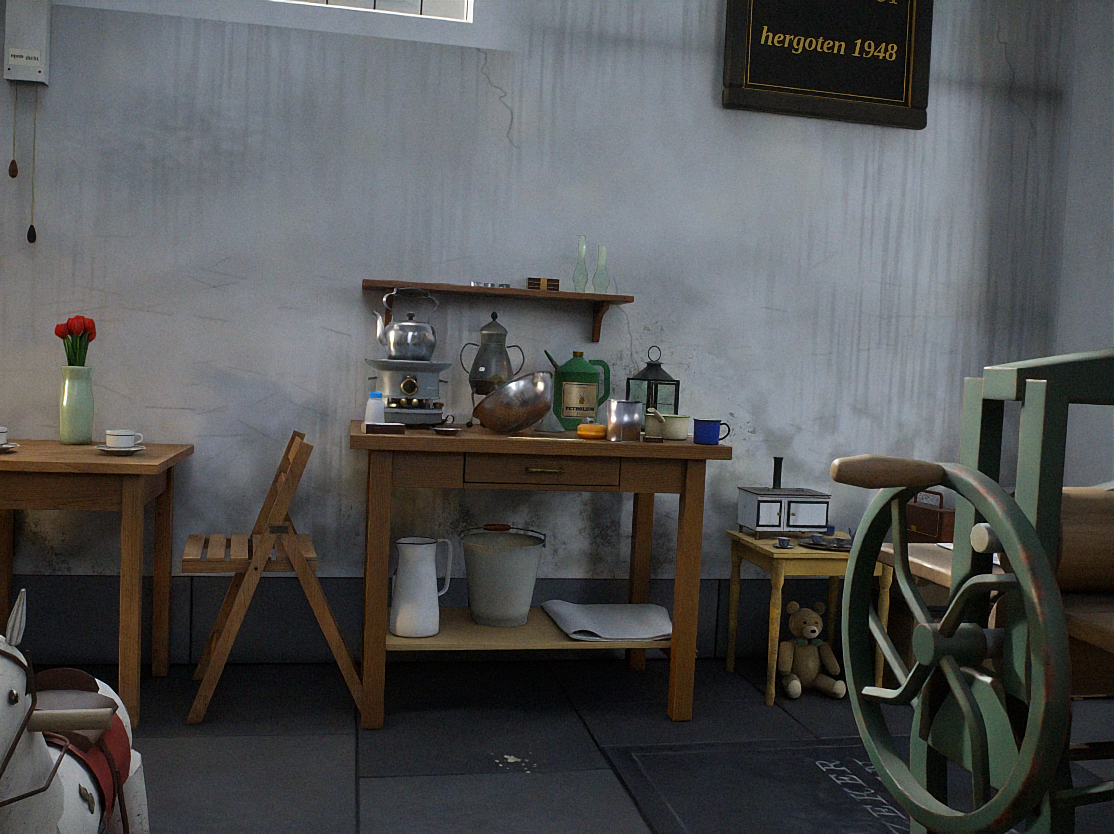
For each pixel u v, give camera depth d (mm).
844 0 3631
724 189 3604
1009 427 3900
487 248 3443
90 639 3256
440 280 3417
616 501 3591
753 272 3645
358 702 2936
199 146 3233
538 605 3557
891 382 3784
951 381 3836
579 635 3025
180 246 3240
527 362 3496
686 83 3552
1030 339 3896
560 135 3471
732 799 2477
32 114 3125
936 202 3778
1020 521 818
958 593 890
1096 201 3726
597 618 3275
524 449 2821
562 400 3354
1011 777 797
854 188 3707
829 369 3729
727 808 2424
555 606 3345
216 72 3230
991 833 827
